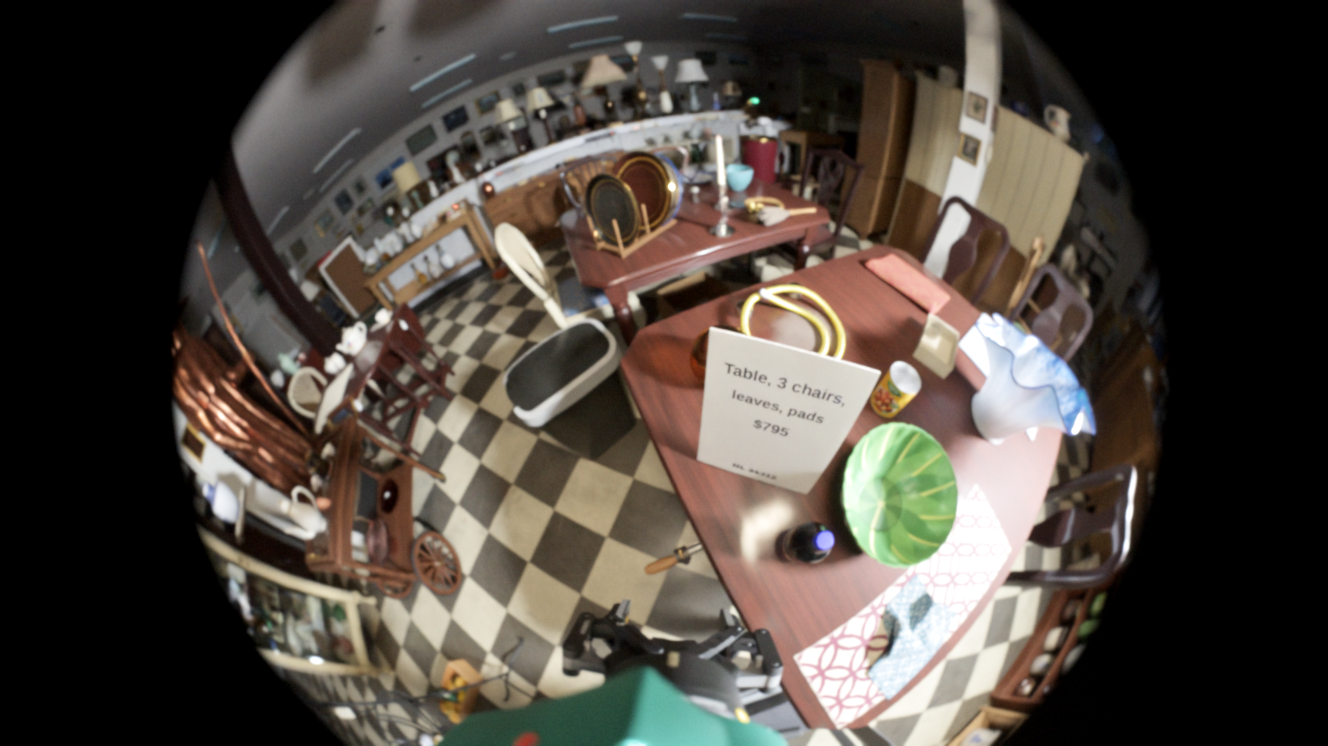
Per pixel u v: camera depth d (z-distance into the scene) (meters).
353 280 2.113
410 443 1.377
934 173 1.317
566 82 4.509
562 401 0.897
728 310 0.754
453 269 2.691
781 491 0.461
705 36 3.830
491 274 2.788
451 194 2.253
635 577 0.983
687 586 0.940
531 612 0.882
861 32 1.889
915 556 0.276
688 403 0.599
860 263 0.836
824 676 0.233
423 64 1.242
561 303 1.368
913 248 1.937
